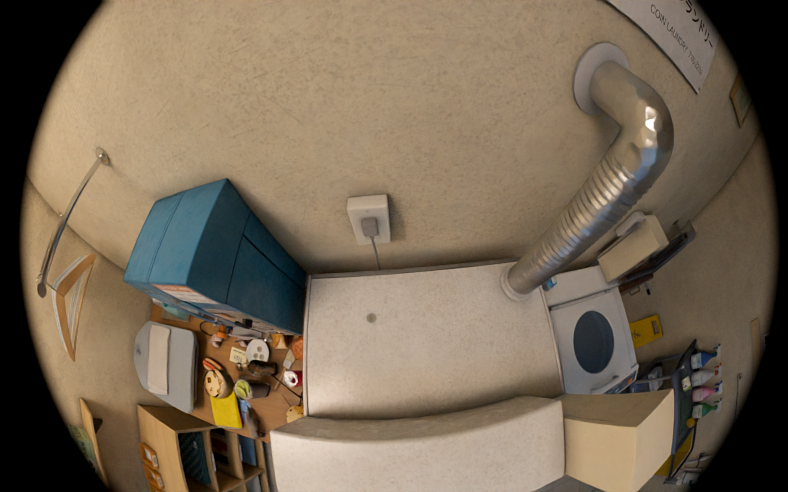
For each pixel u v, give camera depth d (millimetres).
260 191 333
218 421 481
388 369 430
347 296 516
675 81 104
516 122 259
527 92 217
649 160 129
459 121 262
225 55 138
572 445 192
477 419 292
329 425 314
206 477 401
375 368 431
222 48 130
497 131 274
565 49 154
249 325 346
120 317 467
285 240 472
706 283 433
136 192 245
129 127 138
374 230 382
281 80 188
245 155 265
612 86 141
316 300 510
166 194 280
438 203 409
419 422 330
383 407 386
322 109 231
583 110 220
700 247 505
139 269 200
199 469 408
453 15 144
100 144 115
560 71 182
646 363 831
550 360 414
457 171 341
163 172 238
